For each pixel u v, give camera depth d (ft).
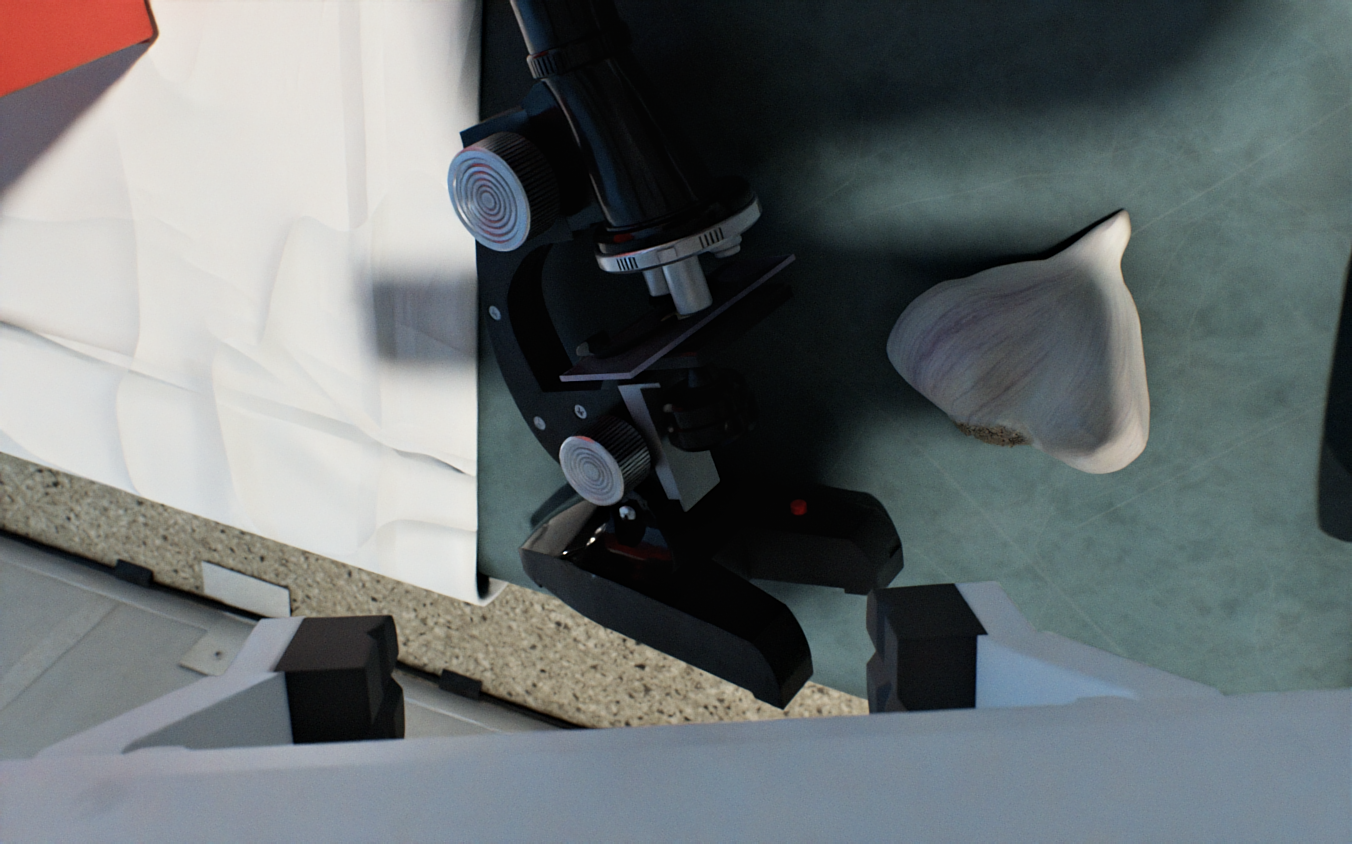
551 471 1.491
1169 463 1.236
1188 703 0.327
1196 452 1.222
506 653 4.843
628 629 1.279
